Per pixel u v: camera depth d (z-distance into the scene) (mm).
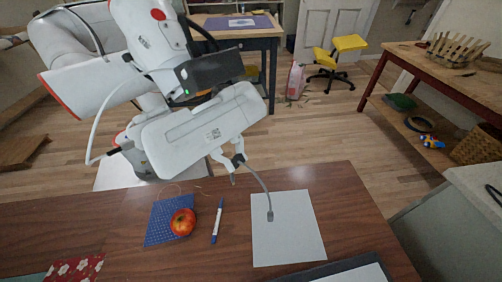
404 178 1435
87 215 531
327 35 2695
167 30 230
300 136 1787
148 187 594
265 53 2138
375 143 1709
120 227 506
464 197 457
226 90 273
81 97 253
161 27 227
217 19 1687
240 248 466
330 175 620
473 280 456
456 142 1425
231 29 1439
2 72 1966
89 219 522
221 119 269
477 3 1395
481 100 958
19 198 1348
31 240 484
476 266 447
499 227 390
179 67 184
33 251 466
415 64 1298
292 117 2004
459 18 1517
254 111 307
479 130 1119
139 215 529
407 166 1517
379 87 2447
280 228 499
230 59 198
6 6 2059
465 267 471
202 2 2691
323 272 416
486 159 1112
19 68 2122
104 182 782
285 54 3330
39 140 1661
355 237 481
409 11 2675
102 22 499
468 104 1047
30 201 564
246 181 606
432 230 549
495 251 408
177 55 231
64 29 450
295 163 1552
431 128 1470
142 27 222
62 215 531
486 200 413
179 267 438
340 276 410
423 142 1429
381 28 2795
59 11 452
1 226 511
